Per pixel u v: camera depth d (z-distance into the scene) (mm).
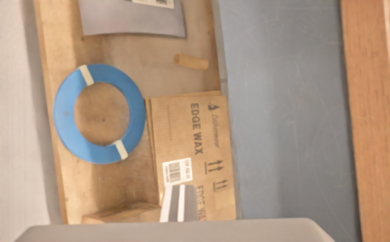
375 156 236
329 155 280
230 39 334
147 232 114
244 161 339
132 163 911
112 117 877
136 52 934
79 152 800
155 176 949
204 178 1058
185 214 148
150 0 900
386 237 237
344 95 266
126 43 915
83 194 817
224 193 1115
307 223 118
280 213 317
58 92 775
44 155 957
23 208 915
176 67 1027
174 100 992
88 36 843
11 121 905
